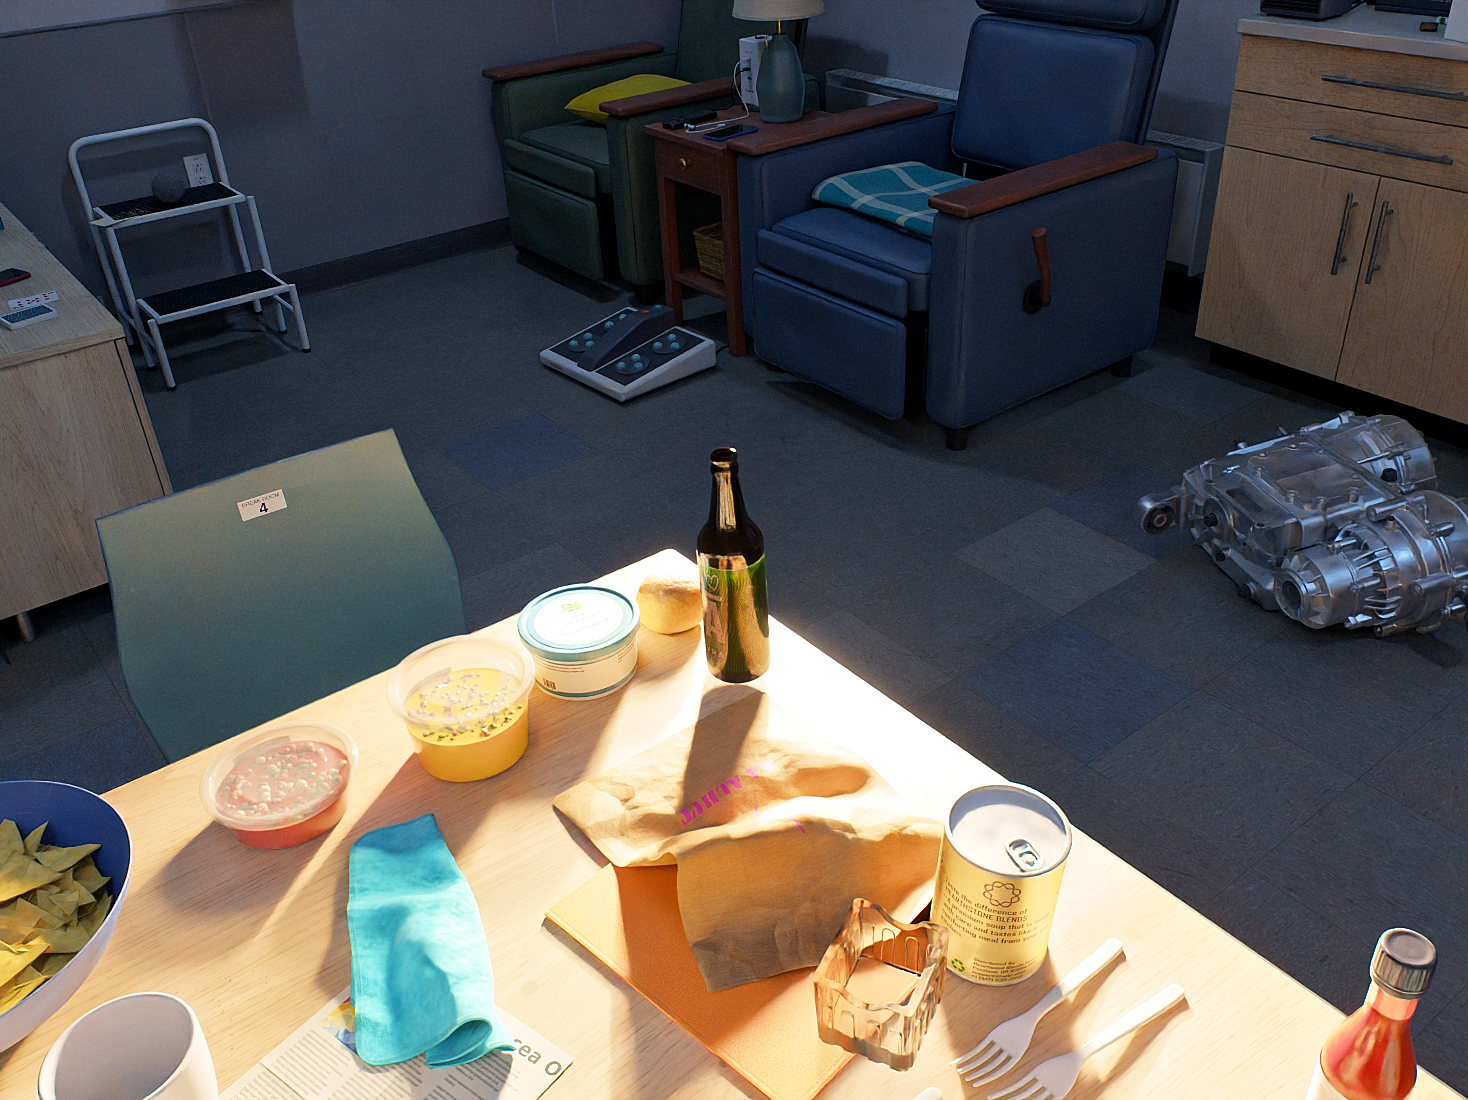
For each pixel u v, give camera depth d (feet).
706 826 3.175
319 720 3.636
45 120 11.574
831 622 8.108
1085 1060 2.554
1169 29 10.104
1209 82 11.353
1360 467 7.794
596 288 13.604
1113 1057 2.586
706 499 9.551
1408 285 9.315
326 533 4.762
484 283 13.894
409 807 3.310
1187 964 2.776
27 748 7.372
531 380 11.589
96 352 7.736
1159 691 7.372
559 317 12.917
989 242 9.084
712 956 2.828
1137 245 10.198
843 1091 2.546
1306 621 7.557
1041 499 9.334
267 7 12.354
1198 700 7.287
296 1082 2.616
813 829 2.981
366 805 3.324
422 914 2.909
